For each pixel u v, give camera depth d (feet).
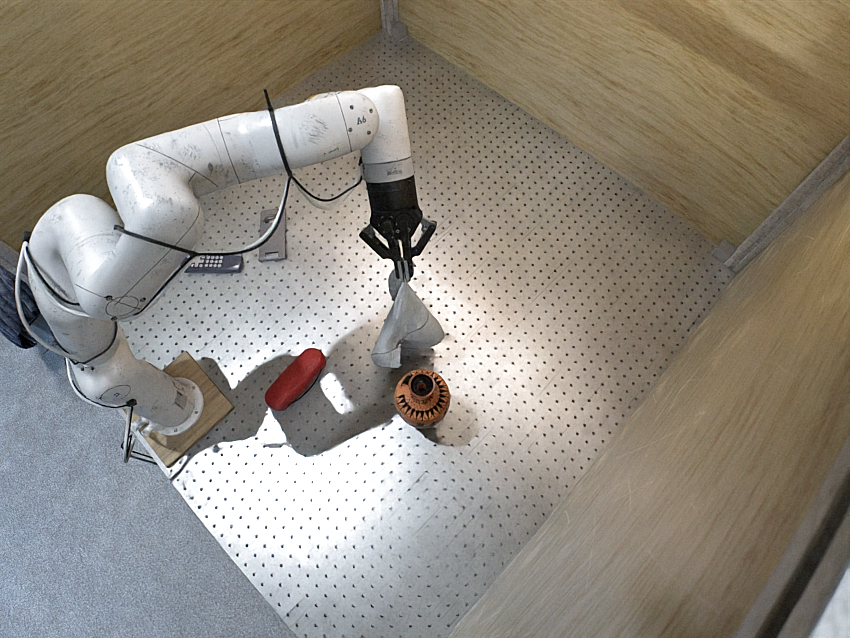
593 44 3.653
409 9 4.833
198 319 3.776
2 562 5.177
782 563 0.604
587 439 3.428
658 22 3.164
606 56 3.646
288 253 4.021
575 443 3.417
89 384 2.484
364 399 3.536
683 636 0.904
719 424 1.690
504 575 2.956
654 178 4.121
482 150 4.480
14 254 3.555
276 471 3.322
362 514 3.217
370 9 4.848
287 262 3.987
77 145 3.541
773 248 3.254
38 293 1.959
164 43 3.544
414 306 2.948
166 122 4.010
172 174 1.807
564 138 4.554
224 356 3.656
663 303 3.865
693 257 4.043
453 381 3.596
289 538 3.147
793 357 1.510
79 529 5.375
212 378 3.585
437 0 4.479
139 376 2.689
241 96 4.416
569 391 3.570
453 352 3.686
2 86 2.876
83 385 2.498
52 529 5.360
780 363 1.580
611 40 3.519
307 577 3.052
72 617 4.979
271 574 3.072
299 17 4.298
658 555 1.311
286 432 3.432
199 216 1.820
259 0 3.892
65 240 1.859
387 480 3.308
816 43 2.541
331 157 2.065
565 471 3.338
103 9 3.054
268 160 1.992
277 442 3.403
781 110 2.957
